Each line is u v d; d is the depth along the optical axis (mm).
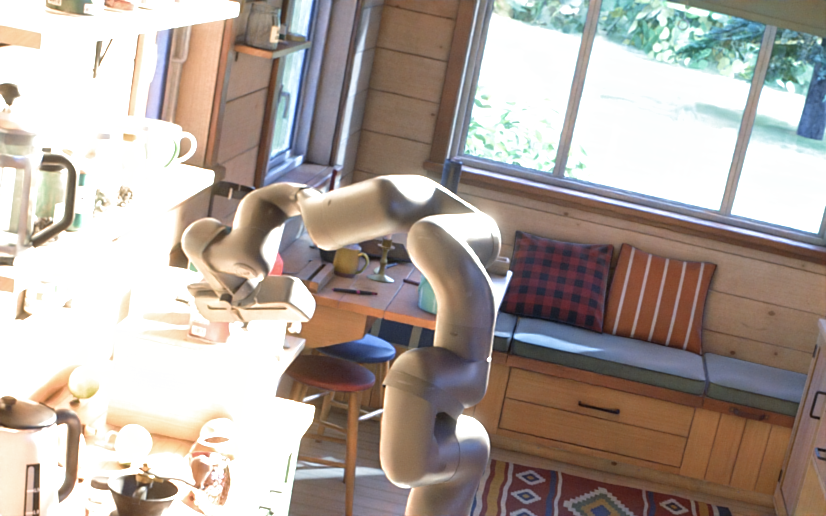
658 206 6479
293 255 5177
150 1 2522
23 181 2116
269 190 2421
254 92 4256
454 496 2324
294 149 5687
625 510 5814
